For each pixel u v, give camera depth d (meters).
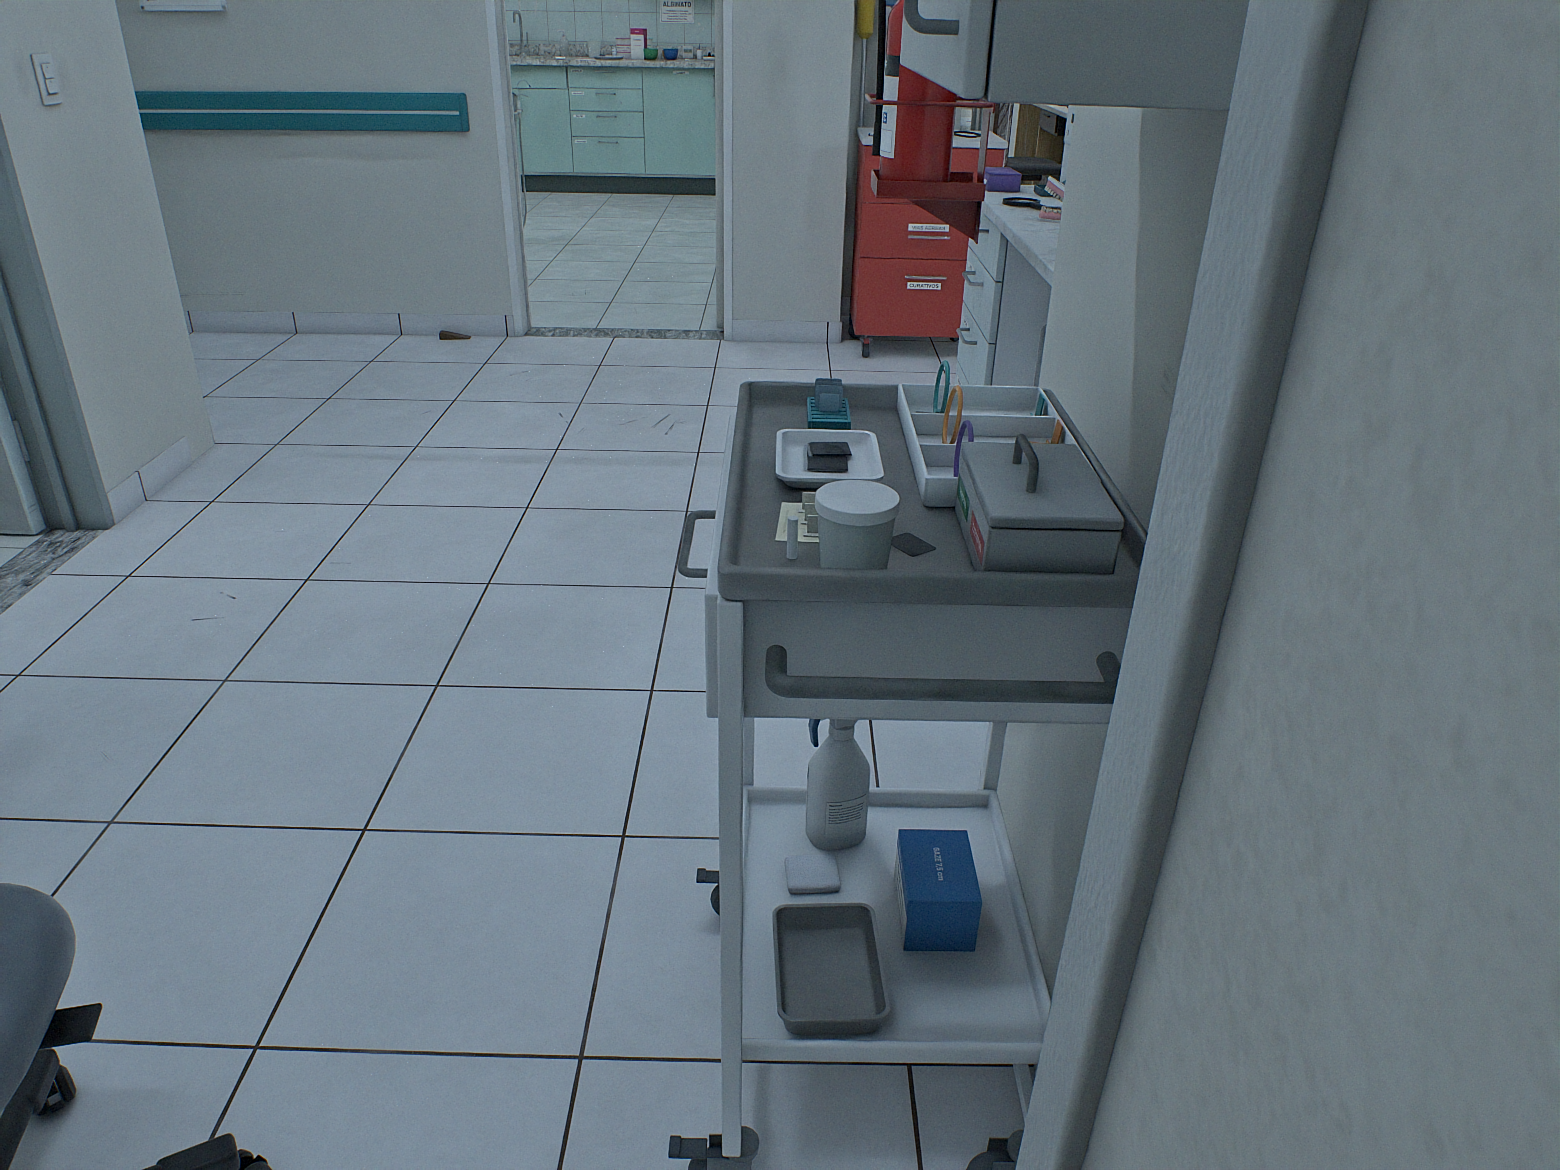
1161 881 0.168
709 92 7.564
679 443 3.519
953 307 4.284
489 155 4.237
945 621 0.928
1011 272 2.563
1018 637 0.935
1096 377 1.290
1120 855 0.173
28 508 2.794
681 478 3.265
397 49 4.055
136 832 1.846
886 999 1.226
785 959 1.324
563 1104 1.413
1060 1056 0.205
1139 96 0.728
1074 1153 0.204
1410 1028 0.101
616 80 7.527
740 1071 1.175
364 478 3.217
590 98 7.583
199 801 1.923
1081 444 1.154
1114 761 0.178
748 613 0.925
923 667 0.950
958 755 2.095
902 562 0.957
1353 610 0.114
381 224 4.363
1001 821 1.524
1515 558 0.088
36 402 2.692
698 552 2.834
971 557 0.957
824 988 1.287
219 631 2.435
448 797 1.952
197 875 1.761
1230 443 0.136
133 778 1.973
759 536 0.997
